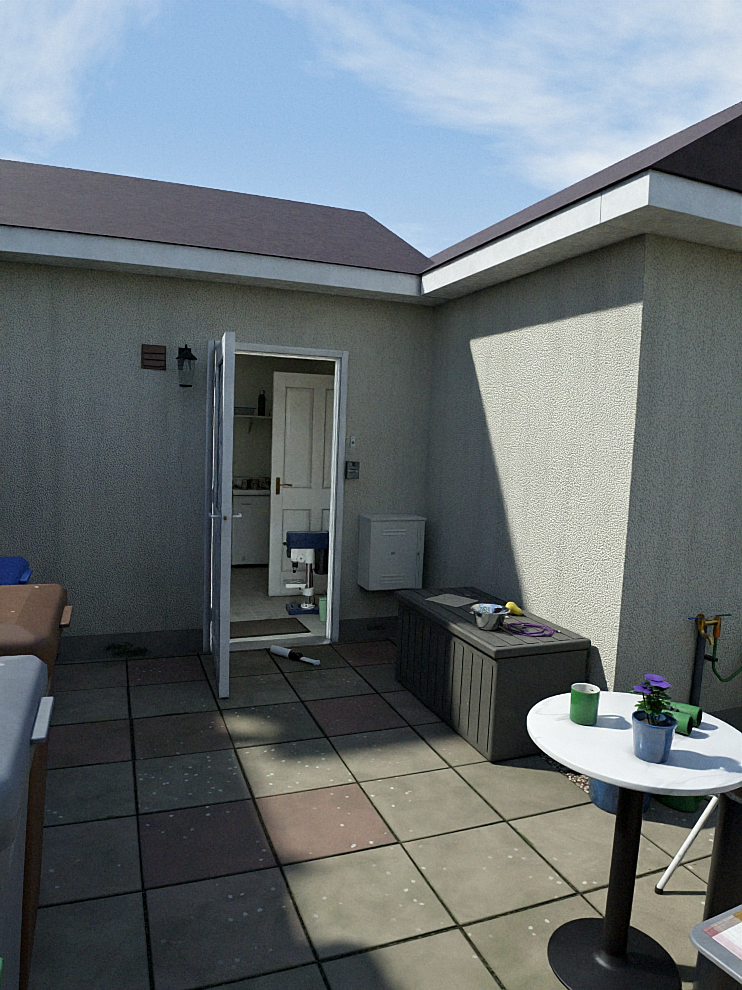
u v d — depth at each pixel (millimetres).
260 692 3818
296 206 5720
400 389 4781
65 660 4170
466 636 3228
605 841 2480
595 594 3203
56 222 3758
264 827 2510
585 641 3169
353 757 3090
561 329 3446
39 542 4042
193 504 4351
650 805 2737
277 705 3647
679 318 2989
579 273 3306
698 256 2994
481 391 4203
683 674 3234
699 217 2628
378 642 4830
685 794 1500
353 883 2200
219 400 4230
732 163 2630
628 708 1961
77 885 2115
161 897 2085
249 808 2626
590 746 1707
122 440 4153
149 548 4280
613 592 3086
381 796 2760
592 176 5096
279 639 4772
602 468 3159
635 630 3089
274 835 2454
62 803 2585
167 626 4373
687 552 3155
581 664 3186
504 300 3950
